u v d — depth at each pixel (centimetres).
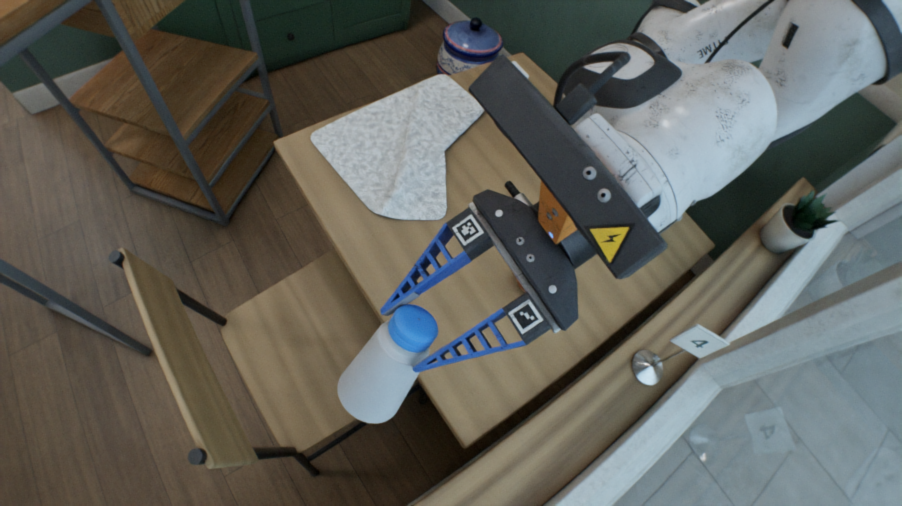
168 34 135.6
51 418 115.9
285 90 192.3
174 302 69.0
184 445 119.0
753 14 41.7
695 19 50.3
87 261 141.5
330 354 93.5
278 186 166.5
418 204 79.7
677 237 84.7
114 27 80.3
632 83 29.9
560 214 24.5
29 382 119.6
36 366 122.2
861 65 28.1
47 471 109.1
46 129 167.2
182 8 146.2
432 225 78.4
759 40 47.6
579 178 18.3
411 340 31.5
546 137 19.0
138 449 116.2
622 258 17.4
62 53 160.6
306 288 100.0
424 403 134.5
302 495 117.6
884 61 27.6
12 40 62.2
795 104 32.7
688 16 50.9
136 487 111.3
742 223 142.0
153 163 135.0
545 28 177.5
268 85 149.1
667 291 165.8
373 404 34.8
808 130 108.4
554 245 30.1
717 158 26.9
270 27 175.4
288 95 190.9
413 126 86.6
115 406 120.7
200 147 140.1
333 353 93.7
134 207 154.3
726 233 149.9
